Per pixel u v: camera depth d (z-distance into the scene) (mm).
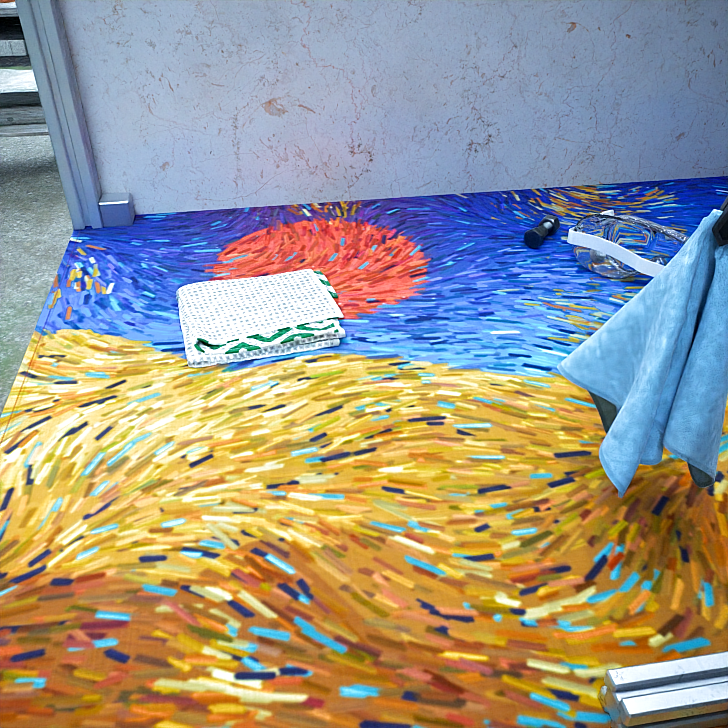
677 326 449
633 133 1088
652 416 467
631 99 1057
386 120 1018
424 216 1032
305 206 1062
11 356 2227
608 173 1120
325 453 628
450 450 630
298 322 775
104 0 879
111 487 595
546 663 465
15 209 3138
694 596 507
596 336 518
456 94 1012
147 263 917
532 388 702
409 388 703
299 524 562
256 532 555
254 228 1001
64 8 877
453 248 949
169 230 996
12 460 622
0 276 2645
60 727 432
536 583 516
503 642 478
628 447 477
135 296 849
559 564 530
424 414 671
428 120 1027
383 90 993
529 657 469
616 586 514
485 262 917
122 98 946
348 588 513
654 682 424
